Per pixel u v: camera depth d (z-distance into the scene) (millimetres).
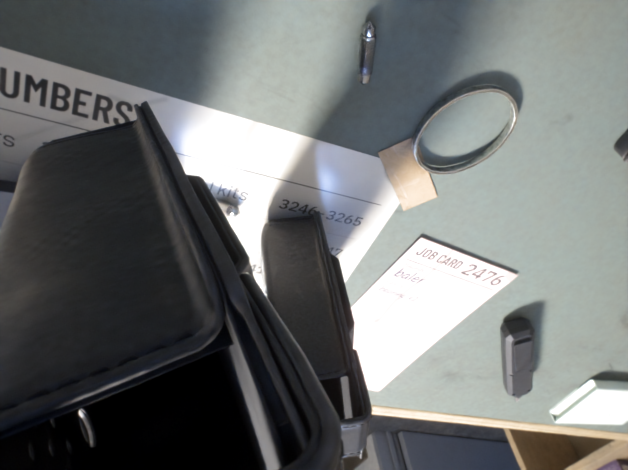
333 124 292
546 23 267
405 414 561
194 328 66
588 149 331
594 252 407
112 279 78
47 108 261
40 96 256
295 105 280
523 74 286
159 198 102
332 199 330
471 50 272
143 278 77
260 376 58
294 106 280
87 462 112
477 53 273
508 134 305
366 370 482
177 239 86
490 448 3064
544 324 472
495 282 414
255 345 62
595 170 345
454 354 487
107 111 267
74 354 64
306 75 269
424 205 346
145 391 145
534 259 403
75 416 116
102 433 129
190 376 147
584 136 323
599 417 602
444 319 442
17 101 256
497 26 264
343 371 245
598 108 310
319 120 289
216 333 65
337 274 316
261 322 63
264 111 280
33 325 71
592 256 411
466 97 291
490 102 296
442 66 276
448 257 384
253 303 68
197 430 130
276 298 280
